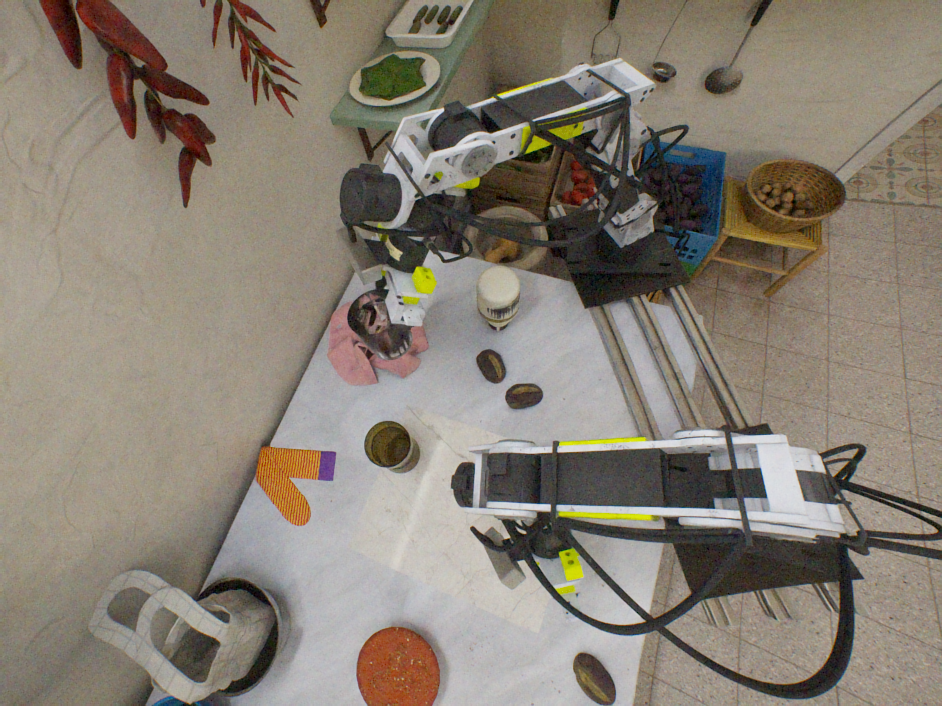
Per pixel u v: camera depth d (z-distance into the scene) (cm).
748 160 153.6
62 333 44.6
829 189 130.2
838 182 127.1
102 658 61.3
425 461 79.5
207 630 56.0
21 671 50.1
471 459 77.8
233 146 60.3
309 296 91.0
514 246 139.2
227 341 71.2
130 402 55.6
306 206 81.1
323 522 78.6
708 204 157.4
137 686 70.3
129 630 59.5
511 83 169.3
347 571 73.8
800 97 128.5
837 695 109.9
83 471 51.0
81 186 42.3
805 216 136.1
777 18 114.2
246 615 62.0
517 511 41.5
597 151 52.0
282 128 68.5
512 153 47.0
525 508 41.1
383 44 86.3
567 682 59.7
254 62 58.6
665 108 150.2
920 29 107.9
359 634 68.7
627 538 33.4
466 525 73.0
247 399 80.5
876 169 172.8
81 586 54.6
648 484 34.6
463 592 68.2
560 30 141.1
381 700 59.4
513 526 48.9
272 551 78.0
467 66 138.6
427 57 78.0
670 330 79.9
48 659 53.0
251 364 78.9
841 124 130.9
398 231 51.9
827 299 153.7
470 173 45.5
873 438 131.7
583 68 47.6
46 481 46.7
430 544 72.8
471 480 54.1
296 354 92.4
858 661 111.6
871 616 114.7
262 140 65.3
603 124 46.8
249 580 76.3
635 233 74.7
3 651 47.4
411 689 59.1
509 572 48.2
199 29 49.0
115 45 34.7
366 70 78.2
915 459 127.5
